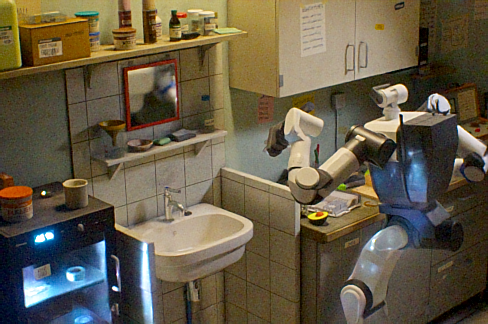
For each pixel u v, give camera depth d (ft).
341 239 11.400
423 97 15.230
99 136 10.587
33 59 9.022
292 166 9.139
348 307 10.711
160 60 10.984
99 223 9.235
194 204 11.934
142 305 9.916
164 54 11.007
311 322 11.584
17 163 9.903
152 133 11.152
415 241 9.980
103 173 10.750
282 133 9.692
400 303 12.743
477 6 15.806
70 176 10.449
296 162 9.146
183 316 12.257
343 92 13.671
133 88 10.734
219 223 11.602
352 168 9.177
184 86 11.352
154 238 11.069
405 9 12.661
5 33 8.719
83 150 10.468
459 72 15.862
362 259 10.582
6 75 8.817
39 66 9.071
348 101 13.806
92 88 10.363
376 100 9.830
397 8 12.522
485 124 14.854
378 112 14.415
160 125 11.214
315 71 11.585
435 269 13.222
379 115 14.452
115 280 9.557
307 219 11.463
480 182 13.598
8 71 8.847
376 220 11.633
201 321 12.532
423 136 9.399
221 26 11.604
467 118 14.937
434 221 9.775
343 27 11.786
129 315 10.199
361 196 12.286
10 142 9.781
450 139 9.691
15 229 8.692
